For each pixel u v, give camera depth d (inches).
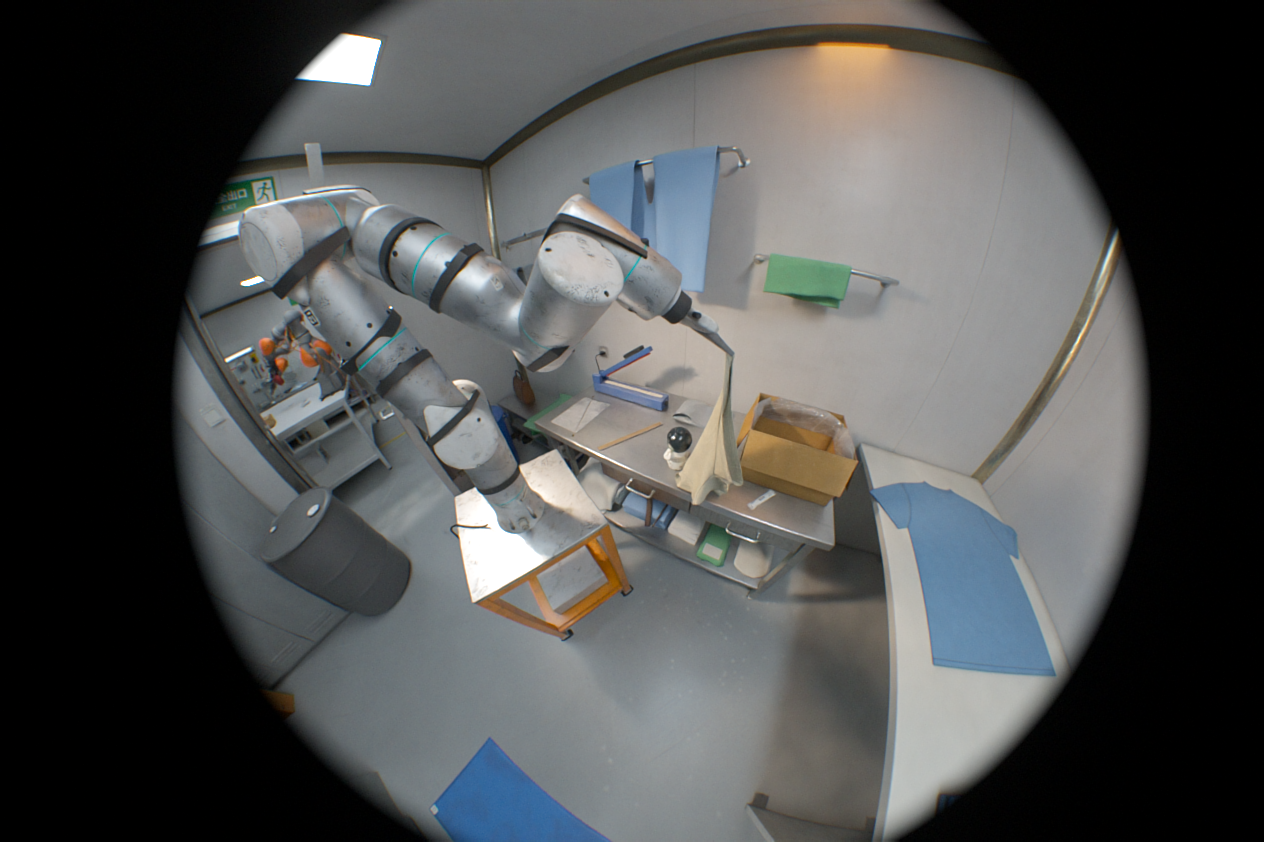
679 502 32.54
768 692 24.75
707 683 27.30
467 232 47.26
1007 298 13.96
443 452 12.28
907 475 28.25
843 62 10.42
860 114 13.82
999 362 17.60
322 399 41.93
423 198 33.54
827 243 25.37
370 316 7.35
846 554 45.19
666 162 24.48
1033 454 14.42
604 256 9.07
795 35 10.16
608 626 35.93
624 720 22.13
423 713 15.02
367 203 5.55
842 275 23.00
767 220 27.67
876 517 23.97
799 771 12.87
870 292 25.45
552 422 40.97
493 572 17.83
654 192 29.30
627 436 38.01
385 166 22.68
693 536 42.95
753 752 16.85
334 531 20.77
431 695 18.10
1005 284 13.49
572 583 33.21
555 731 19.27
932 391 25.75
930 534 19.20
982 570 13.04
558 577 33.80
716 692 25.88
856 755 12.24
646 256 10.77
